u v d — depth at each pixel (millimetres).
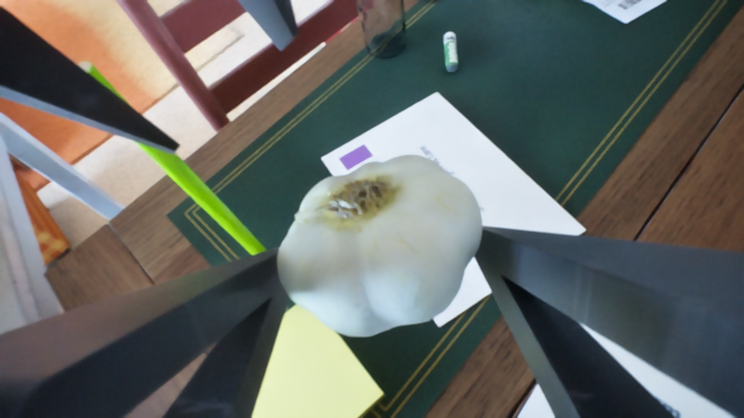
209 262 296
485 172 292
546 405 214
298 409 224
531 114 314
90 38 1951
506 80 337
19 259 334
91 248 323
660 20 341
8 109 1763
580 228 258
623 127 293
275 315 97
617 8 355
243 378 79
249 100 1534
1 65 55
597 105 308
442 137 315
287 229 299
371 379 226
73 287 307
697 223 250
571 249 67
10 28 54
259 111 371
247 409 80
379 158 315
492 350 233
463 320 244
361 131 336
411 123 328
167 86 1653
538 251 71
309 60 396
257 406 229
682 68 311
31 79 57
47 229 1145
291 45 702
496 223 270
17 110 1748
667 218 255
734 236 242
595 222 261
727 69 304
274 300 97
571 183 278
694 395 205
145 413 249
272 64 697
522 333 84
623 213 261
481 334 238
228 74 655
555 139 298
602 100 309
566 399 69
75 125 1626
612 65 325
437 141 314
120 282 302
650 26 339
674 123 289
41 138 1620
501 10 383
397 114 339
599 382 69
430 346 239
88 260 318
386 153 317
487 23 377
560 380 70
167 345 57
